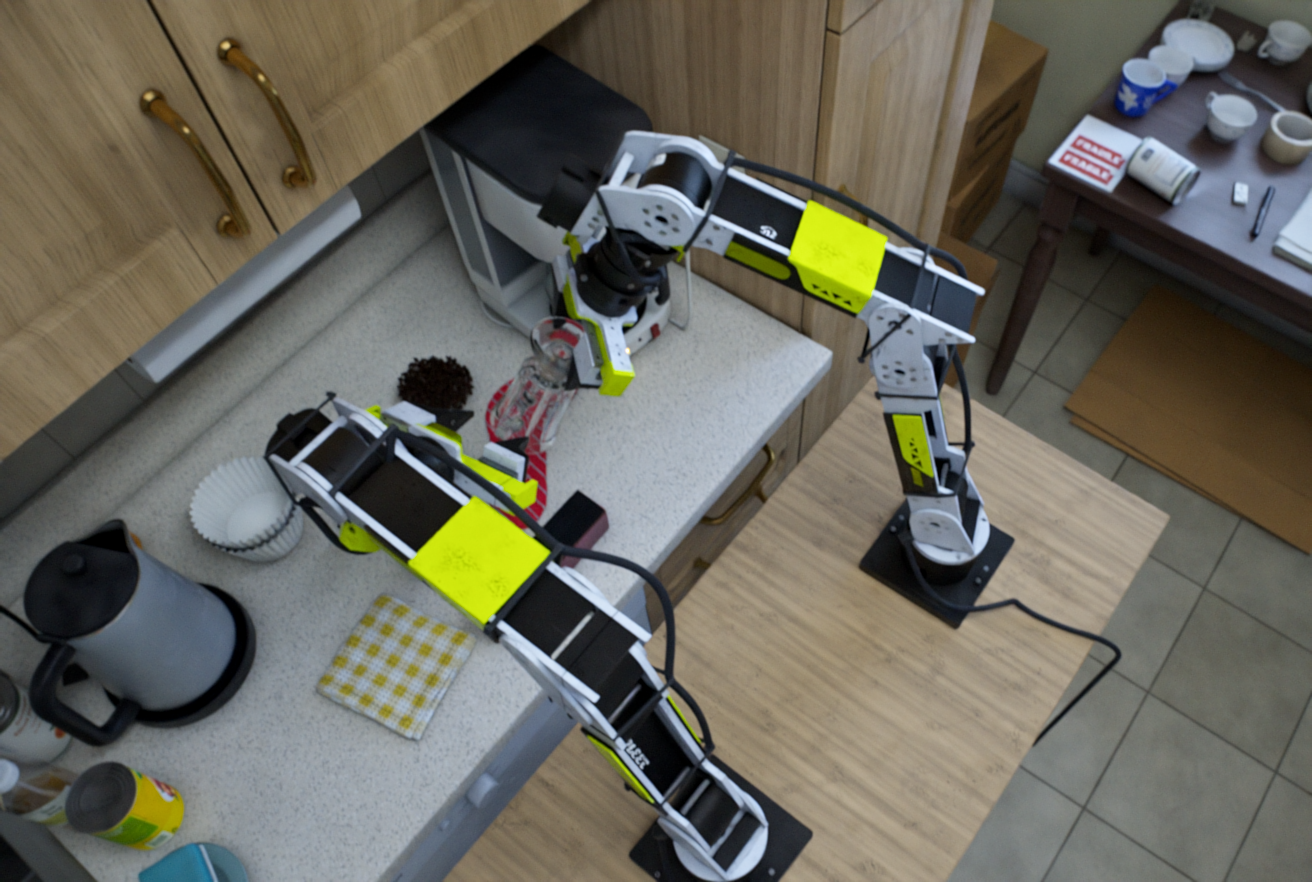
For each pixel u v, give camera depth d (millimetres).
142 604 978
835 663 1138
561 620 676
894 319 802
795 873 1026
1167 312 2583
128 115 693
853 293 787
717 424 1321
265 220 847
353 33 817
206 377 1260
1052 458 1274
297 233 983
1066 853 1934
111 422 1187
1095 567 1200
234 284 951
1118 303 2615
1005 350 2295
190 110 732
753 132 1148
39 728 1047
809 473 1260
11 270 683
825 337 1447
